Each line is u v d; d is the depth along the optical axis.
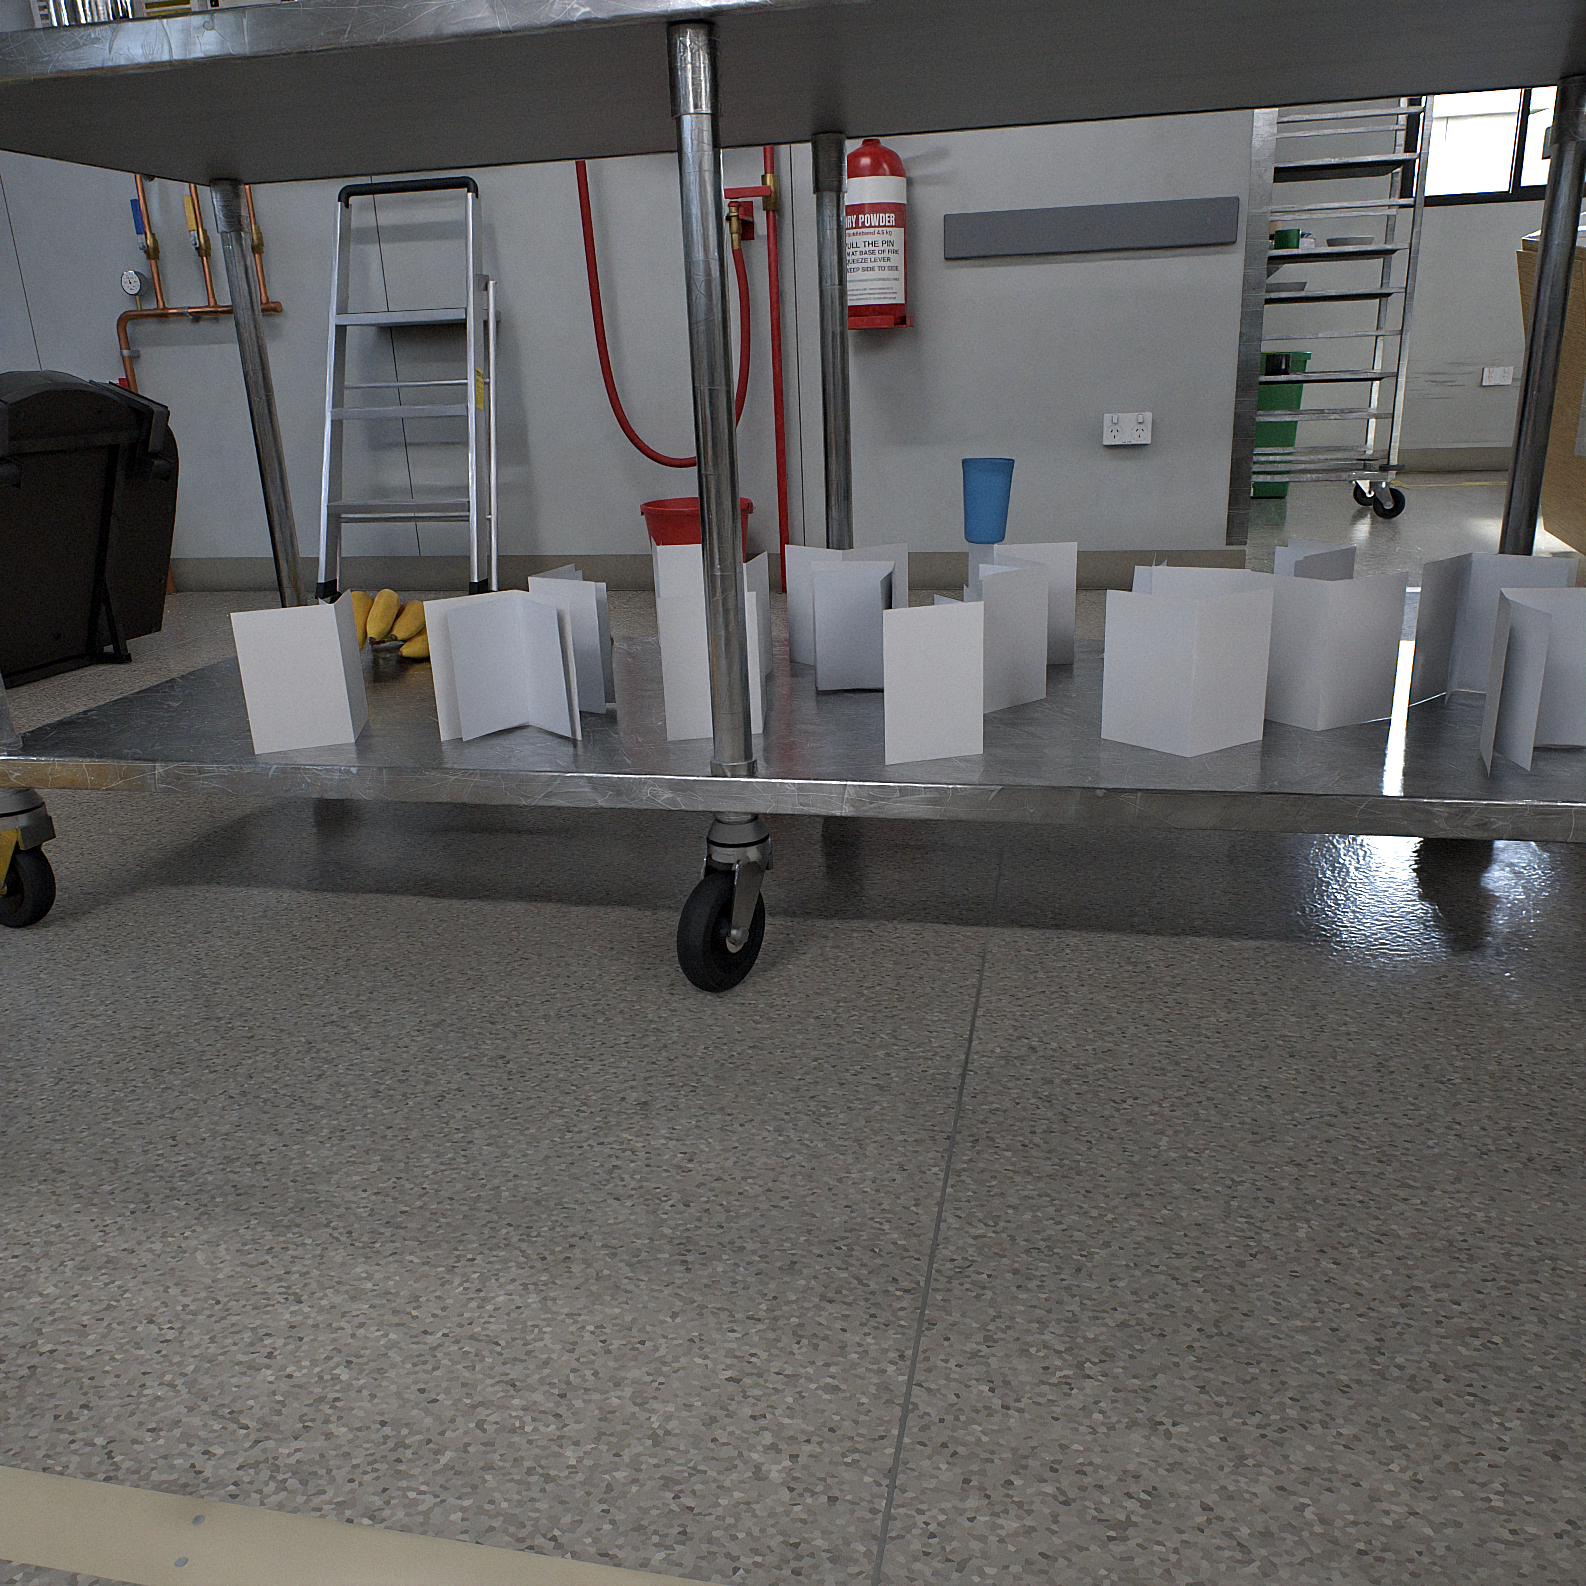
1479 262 5.567
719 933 1.282
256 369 1.875
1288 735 1.320
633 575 3.623
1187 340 3.142
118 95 1.247
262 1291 0.910
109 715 1.589
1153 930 1.411
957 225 3.146
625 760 1.326
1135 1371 0.808
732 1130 1.077
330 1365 0.839
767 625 1.652
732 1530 0.710
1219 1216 0.947
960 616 1.251
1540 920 1.397
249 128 1.439
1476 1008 1.222
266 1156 1.067
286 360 3.638
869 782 1.233
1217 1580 0.670
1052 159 3.079
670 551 1.719
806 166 3.196
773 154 3.161
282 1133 1.099
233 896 1.605
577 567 3.650
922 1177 1.006
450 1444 0.774
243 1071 1.199
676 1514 0.721
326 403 3.361
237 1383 0.828
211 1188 1.028
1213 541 3.276
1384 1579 0.667
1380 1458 0.738
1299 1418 0.768
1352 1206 0.952
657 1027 1.248
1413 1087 1.099
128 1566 0.700
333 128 1.459
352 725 1.427
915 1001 1.278
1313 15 1.123
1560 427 3.424
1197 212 3.030
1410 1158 1.005
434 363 3.551
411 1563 0.695
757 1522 0.714
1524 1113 1.056
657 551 1.720
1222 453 3.206
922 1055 1.180
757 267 3.296
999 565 1.534
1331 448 4.739
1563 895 1.456
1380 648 1.334
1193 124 2.995
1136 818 1.189
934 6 1.044
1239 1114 1.071
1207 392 3.170
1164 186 3.048
